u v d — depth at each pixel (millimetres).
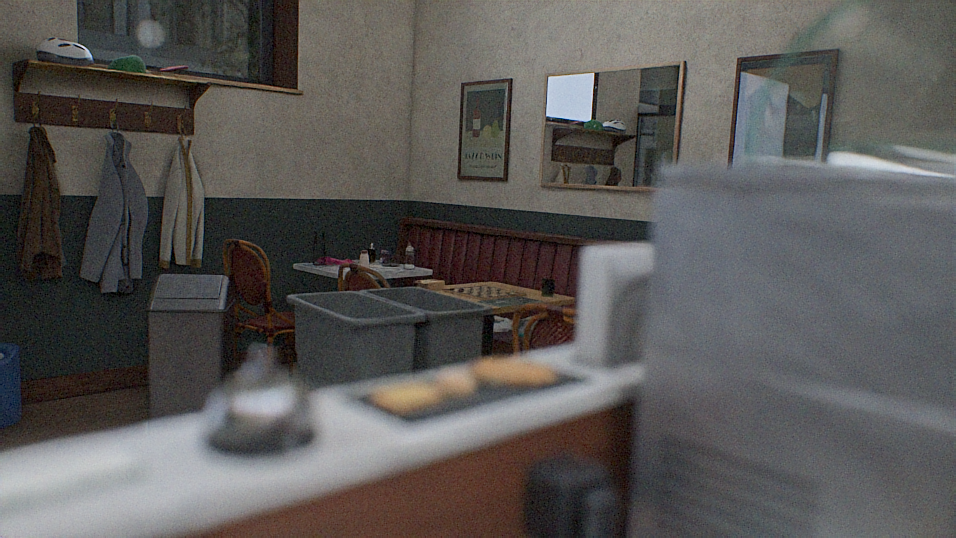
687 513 652
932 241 500
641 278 818
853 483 547
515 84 4653
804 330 567
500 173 4777
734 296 608
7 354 3577
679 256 643
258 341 4818
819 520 567
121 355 4232
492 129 4808
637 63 3987
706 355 630
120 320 4204
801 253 565
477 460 614
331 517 518
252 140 4612
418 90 5359
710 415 630
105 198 3936
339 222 5128
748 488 607
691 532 650
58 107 3832
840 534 556
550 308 2294
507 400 650
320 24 4833
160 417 3546
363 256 4373
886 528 532
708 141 3708
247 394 505
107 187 3935
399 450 546
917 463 515
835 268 548
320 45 4853
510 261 4615
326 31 4870
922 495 514
